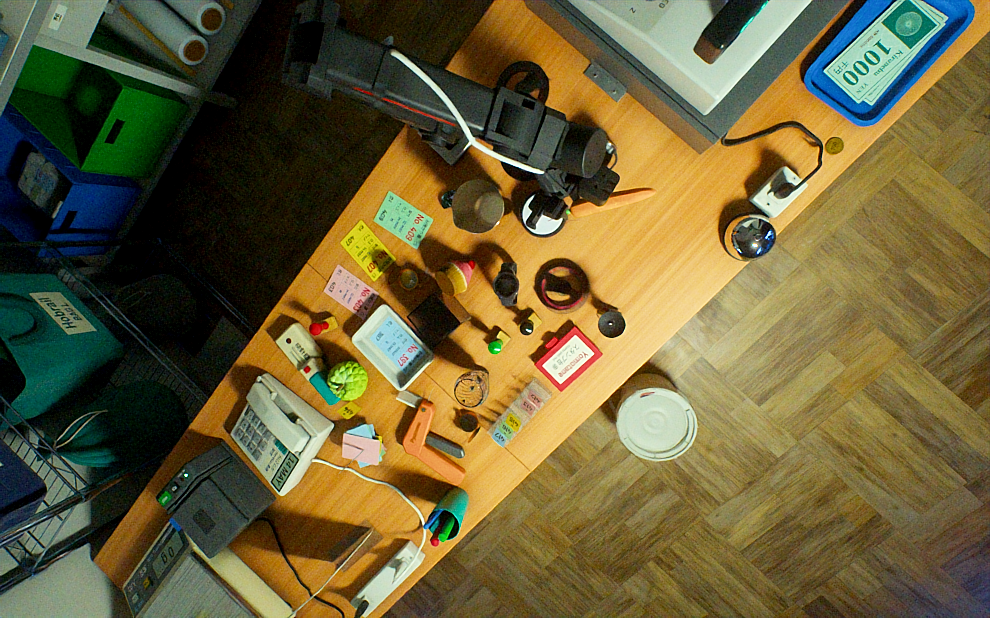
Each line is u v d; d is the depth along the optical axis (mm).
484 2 1712
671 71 661
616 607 1952
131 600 1217
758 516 1770
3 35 1197
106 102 1912
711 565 1838
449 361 981
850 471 1676
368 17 1813
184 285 1989
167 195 2134
